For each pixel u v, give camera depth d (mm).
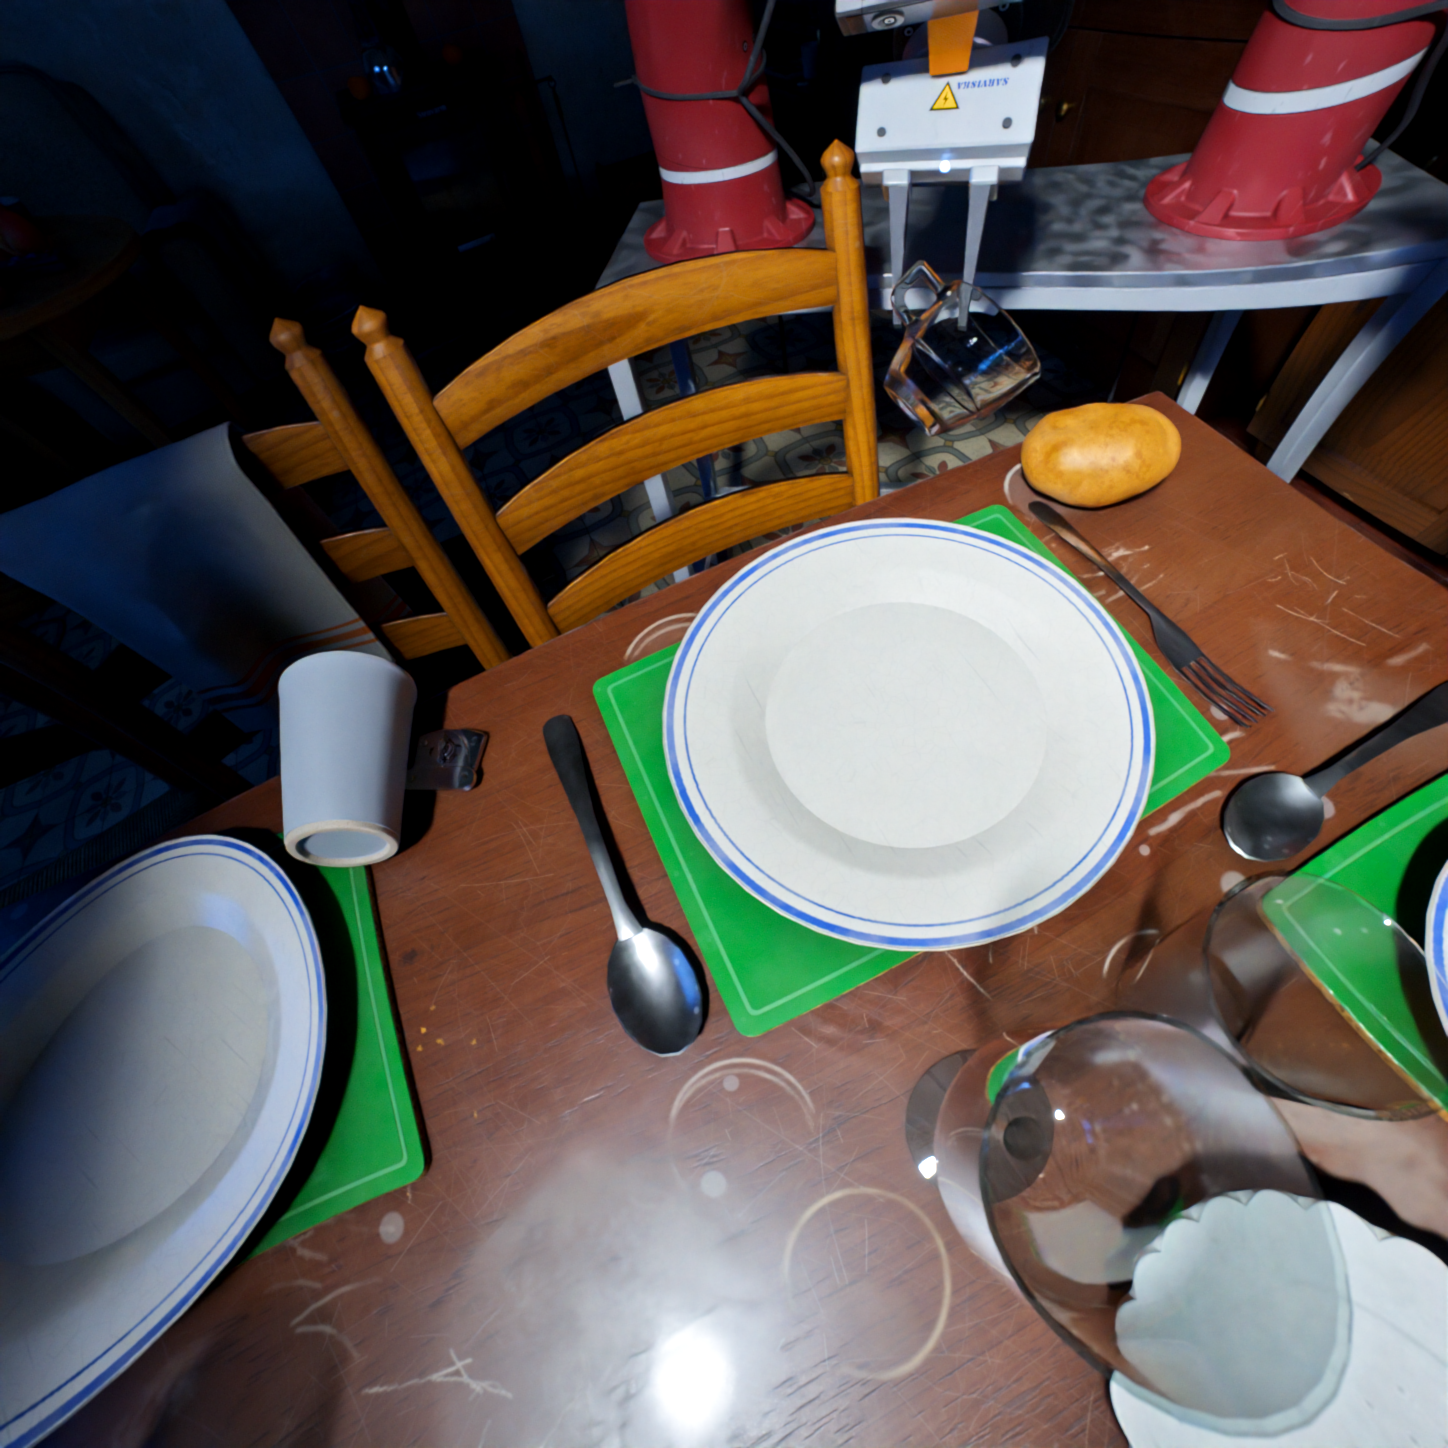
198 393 2049
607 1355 224
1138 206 646
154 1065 297
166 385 1988
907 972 288
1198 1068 245
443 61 2003
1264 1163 225
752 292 504
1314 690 324
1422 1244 211
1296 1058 241
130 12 1833
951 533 381
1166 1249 201
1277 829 288
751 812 315
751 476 1598
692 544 678
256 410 2316
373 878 349
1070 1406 201
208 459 443
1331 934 257
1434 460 1062
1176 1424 185
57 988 319
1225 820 288
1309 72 512
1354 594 351
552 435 1821
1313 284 559
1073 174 711
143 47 1874
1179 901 282
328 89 2039
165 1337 248
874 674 358
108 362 1859
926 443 1582
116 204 1895
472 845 351
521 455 1794
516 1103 280
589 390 1919
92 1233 262
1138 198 656
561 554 1553
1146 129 1151
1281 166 552
